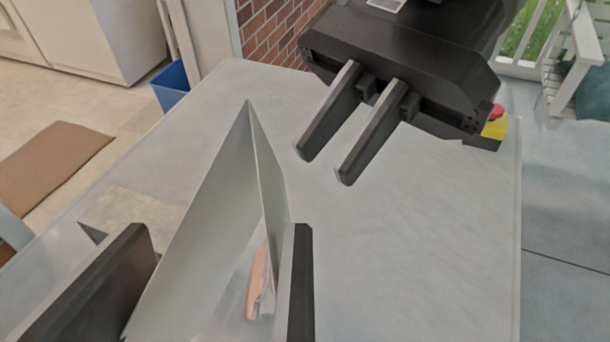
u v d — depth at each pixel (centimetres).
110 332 9.6
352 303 50.9
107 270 9.6
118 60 214.8
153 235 48.3
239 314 50.3
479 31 18.1
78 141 196.8
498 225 59.1
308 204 63.3
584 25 127.9
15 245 75.0
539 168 173.7
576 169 172.6
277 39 169.9
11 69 254.4
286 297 8.3
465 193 64.0
